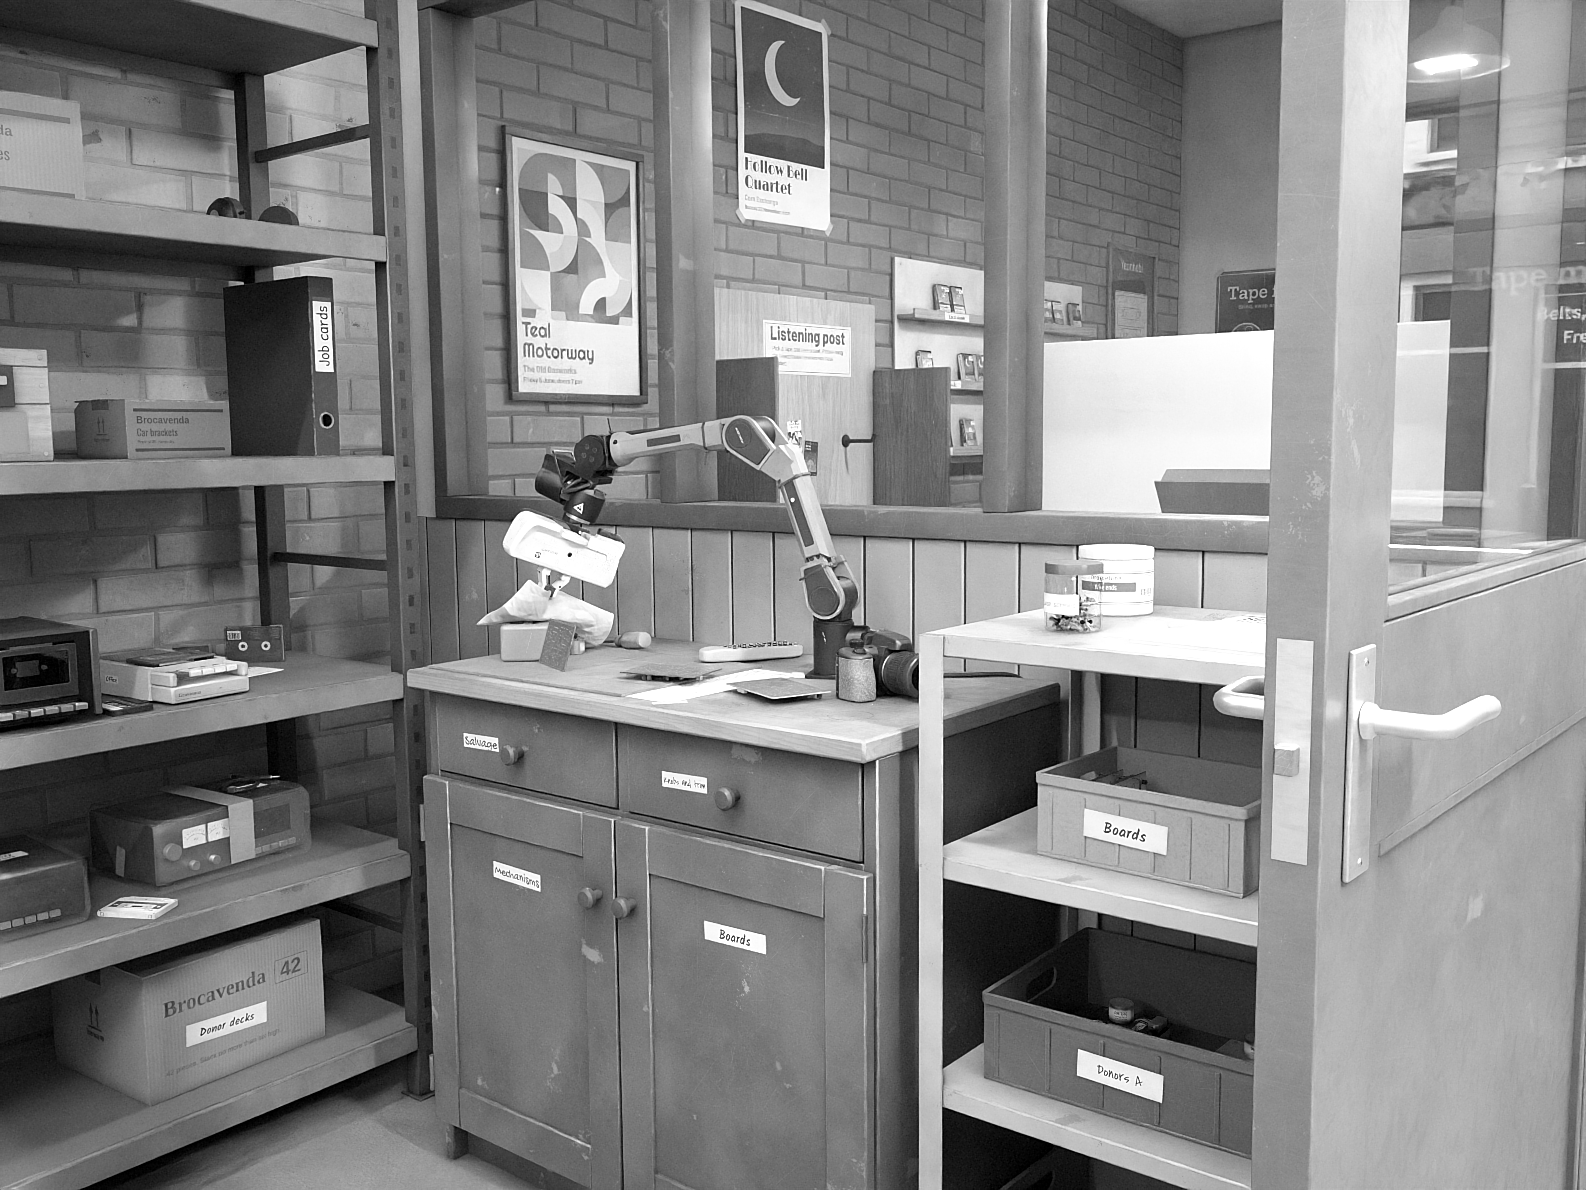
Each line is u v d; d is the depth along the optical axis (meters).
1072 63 5.362
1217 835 1.620
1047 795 1.767
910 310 4.589
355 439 3.019
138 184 2.623
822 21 4.164
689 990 1.993
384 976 3.160
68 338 2.543
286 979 2.505
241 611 2.838
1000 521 2.192
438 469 3.047
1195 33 6.025
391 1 2.442
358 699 2.475
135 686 2.298
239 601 2.836
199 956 2.378
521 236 3.328
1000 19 2.115
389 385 2.495
